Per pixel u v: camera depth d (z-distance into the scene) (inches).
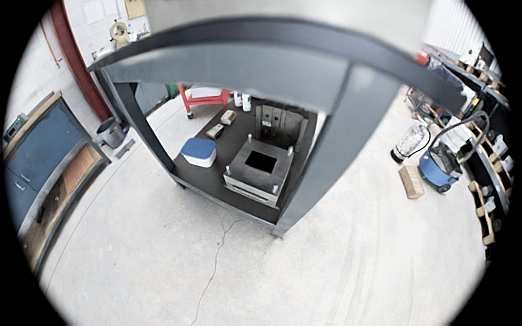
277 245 28.14
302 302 19.72
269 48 4.78
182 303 18.43
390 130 55.54
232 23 3.22
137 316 13.48
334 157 7.42
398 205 31.77
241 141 35.87
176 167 30.54
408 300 13.58
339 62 4.10
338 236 28.58
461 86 29.01
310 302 19.54
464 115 37.13
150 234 27.46
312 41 2.91
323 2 2.43
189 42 4.11
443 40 52.50
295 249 27.43
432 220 25.96
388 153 45.59
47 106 12.74
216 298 20.24
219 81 6.89
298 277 23.39
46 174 15.16
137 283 18.97
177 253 25.63
